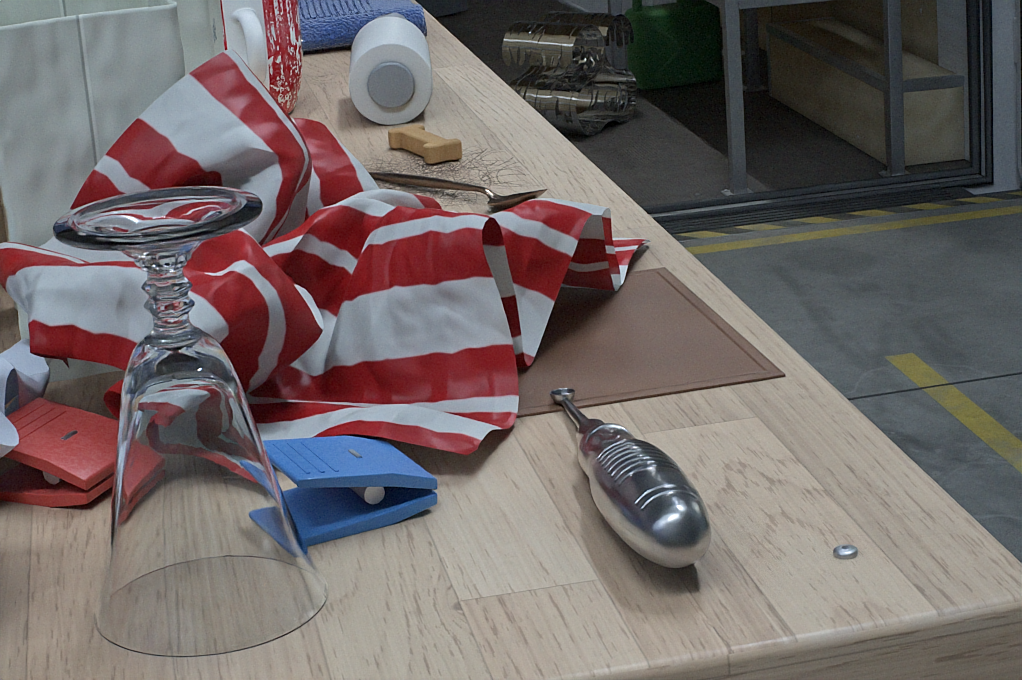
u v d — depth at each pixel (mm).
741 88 4254
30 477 732
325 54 1510
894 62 4305
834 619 590
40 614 631
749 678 580
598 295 898
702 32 5388
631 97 5103
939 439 2960
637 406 768
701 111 5122
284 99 1300
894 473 688
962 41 4406
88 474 707
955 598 596
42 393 761
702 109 5143
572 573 634
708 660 576
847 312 3542
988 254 3805
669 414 757
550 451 731
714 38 5403
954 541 633
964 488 2785
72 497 708
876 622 586
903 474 687
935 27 4548
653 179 4509
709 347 822
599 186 1082
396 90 1250
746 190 4325
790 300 3628
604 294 898
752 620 594
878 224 4046
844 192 4283
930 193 4255
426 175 1132
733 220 4162
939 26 4522
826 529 650
